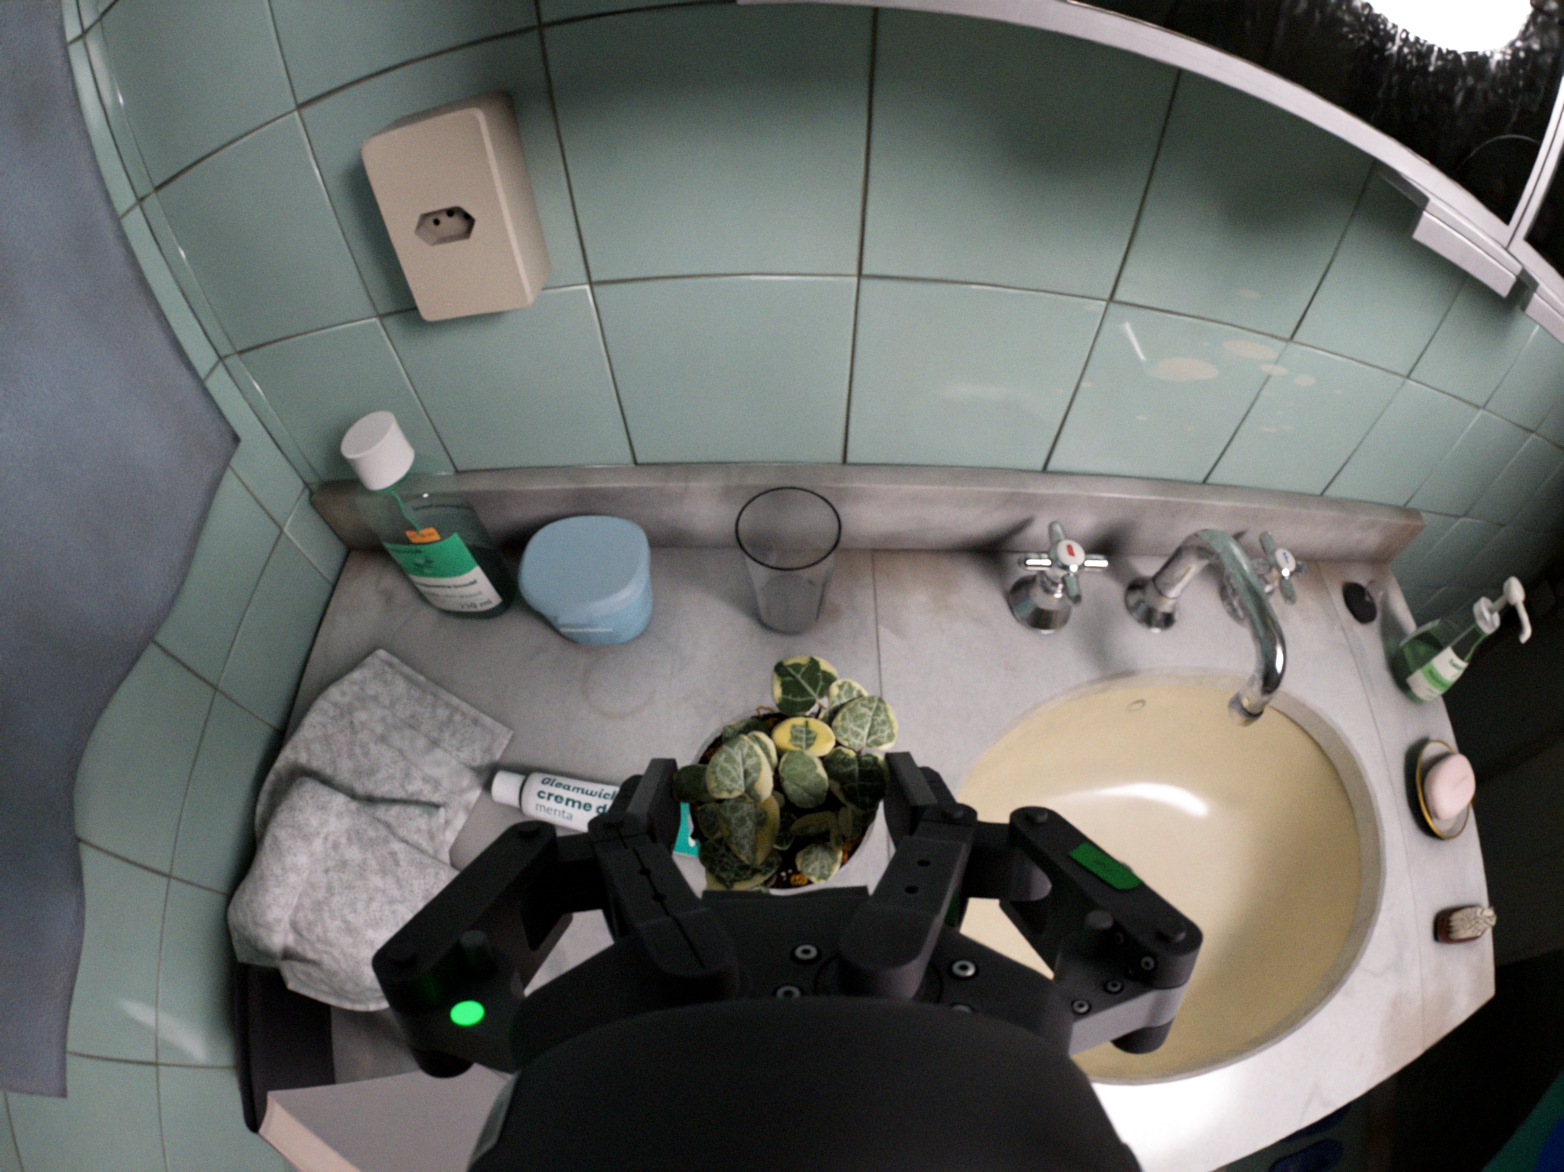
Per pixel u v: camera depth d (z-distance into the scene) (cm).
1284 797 46.1
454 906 9.1
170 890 24.3
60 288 11.9
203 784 30.2
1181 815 51.6
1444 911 28.5
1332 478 42.4
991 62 21.0
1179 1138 24.1
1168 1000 7.5
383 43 17.5
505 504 44.3
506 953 9.0
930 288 32.1
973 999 7.4
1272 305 29.8
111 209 14.0
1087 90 21.4
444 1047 7.1
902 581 47.6
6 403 9.8
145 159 16.6
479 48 19.2
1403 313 27.4
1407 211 21.1
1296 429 38.4
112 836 20.2
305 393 35.8
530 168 25.2
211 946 26.7
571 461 43.8
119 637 19.1
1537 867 49.7
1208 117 21.0
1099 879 9.9
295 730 39.1
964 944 8.7
